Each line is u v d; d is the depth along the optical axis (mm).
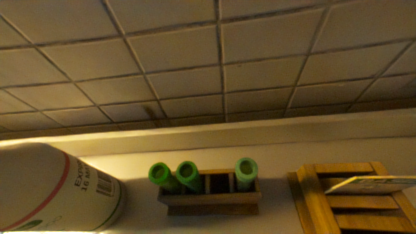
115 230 243
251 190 237
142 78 222
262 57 197
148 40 180
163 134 258
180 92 244
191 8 155
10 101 260
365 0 153
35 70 213
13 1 155
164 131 258
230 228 224
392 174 237
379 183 163
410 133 255
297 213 224
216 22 165
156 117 293
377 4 156
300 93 246
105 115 288
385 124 236
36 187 146
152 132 260
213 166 277
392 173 238
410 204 185
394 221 179
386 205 187
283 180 250
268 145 285
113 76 220
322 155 263
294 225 217
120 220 249
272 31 173
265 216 227
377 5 157
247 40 180
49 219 165
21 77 223
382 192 191
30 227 160
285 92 244
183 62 203
